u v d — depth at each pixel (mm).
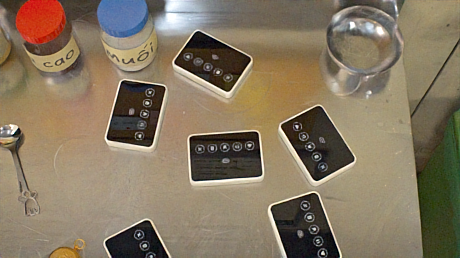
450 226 1123
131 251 750
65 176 805
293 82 857
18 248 767
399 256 761
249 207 788
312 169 791
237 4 882
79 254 764
